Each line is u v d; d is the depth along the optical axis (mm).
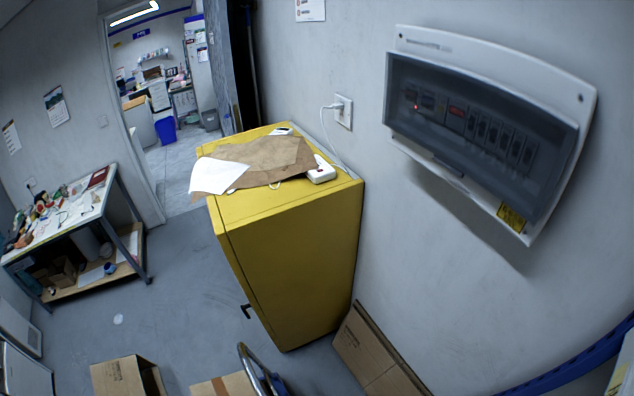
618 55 88
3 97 585
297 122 1088
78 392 710
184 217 2281
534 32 198
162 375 1092
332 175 755
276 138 924
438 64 298
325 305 1117
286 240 738
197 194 754
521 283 348
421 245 611
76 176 1463
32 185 1154
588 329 191
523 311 345
